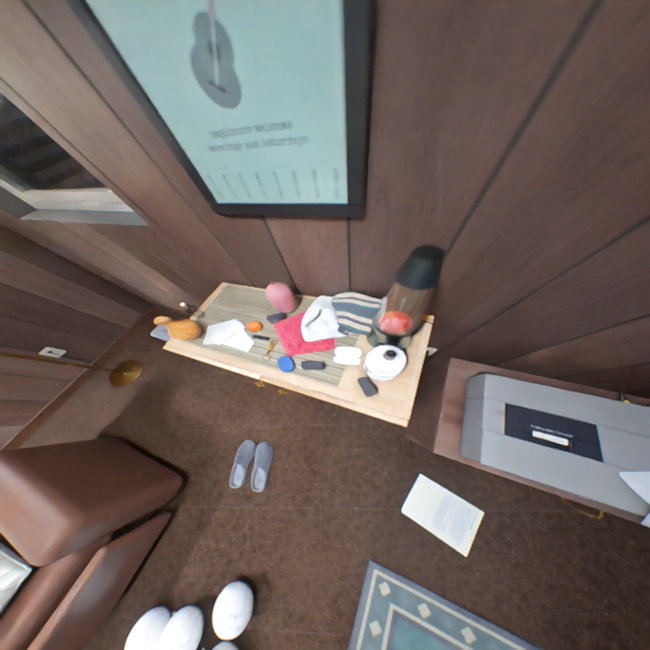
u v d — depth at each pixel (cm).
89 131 40.9
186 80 27.8
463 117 24.1
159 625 81.4
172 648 74.5
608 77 19.1
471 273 45.5
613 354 57.2
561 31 17.8
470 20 18.5
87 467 93.2
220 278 89.9
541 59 19.2
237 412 133.3
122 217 75.8
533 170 26.6
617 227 29.6
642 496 46.2
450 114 24.2
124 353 177.5
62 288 138.5
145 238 76.1
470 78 21.4
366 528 94.1
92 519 71.2
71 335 150.4
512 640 72.3
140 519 101.2
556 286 42.1
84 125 40.0
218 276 88.6
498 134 24.6
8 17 28.1
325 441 116.1
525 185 28.3
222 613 77.4
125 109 34.8
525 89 21.0
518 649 71.2
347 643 77.8
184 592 92.1
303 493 104.8
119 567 82.6
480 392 66.2
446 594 80.3
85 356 161.8
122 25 24.7
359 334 64.7
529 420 58.1
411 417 107.0
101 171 50.5
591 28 17.2
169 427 135.0
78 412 152.4
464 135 25.5
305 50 22.3
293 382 59.5
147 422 139.4
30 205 96.8
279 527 99.1
